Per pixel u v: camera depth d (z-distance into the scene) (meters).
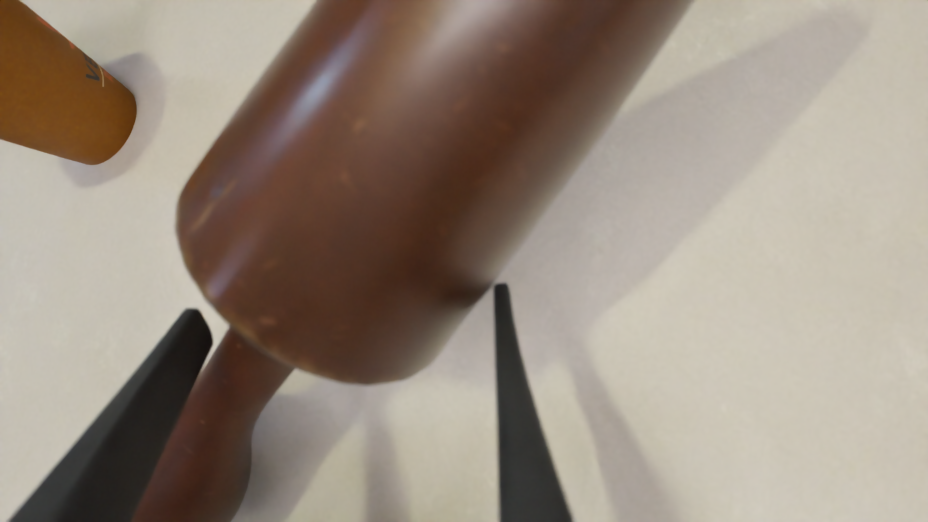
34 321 0.266
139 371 0.116
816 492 0.164
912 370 0.164
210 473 0.158
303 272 0.093
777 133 0.193
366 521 0.199
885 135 0.182
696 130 0.201
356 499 0.202
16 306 0.273
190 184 0.107
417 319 0.103
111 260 0.261
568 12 0.076
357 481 0.203
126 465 0.104
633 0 0.077
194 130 0.266
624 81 0.088
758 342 0.179
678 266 0.191
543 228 0.208
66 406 0.248
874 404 0.165
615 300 0.194
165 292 0.247
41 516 0.085
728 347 0.181
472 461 0.194
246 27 0.273
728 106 0.200
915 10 0.189
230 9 0.280
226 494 0.167
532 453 0.087
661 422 0.181
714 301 0.186
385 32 0.080
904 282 0.170
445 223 0.091
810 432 0.168
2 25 0.199
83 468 0.095
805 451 0.167
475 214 0.091
